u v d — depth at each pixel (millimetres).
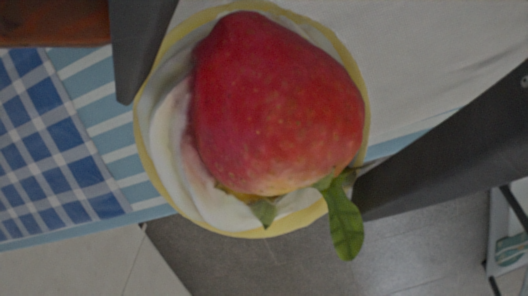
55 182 288
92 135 266
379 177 104
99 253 1095
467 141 77
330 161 85
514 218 1235
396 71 230
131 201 295
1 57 232
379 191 101
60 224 310
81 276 978
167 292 1393
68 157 272
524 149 65
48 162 278
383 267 1514
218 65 87
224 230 107
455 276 1546
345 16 215
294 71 82
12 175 288
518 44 212
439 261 1493
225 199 102
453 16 209
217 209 104
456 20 210
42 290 809
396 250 1462
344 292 1604
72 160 273
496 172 73
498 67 222
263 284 1594
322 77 84
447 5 206
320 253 1481
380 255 1478
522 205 1202
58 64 238
